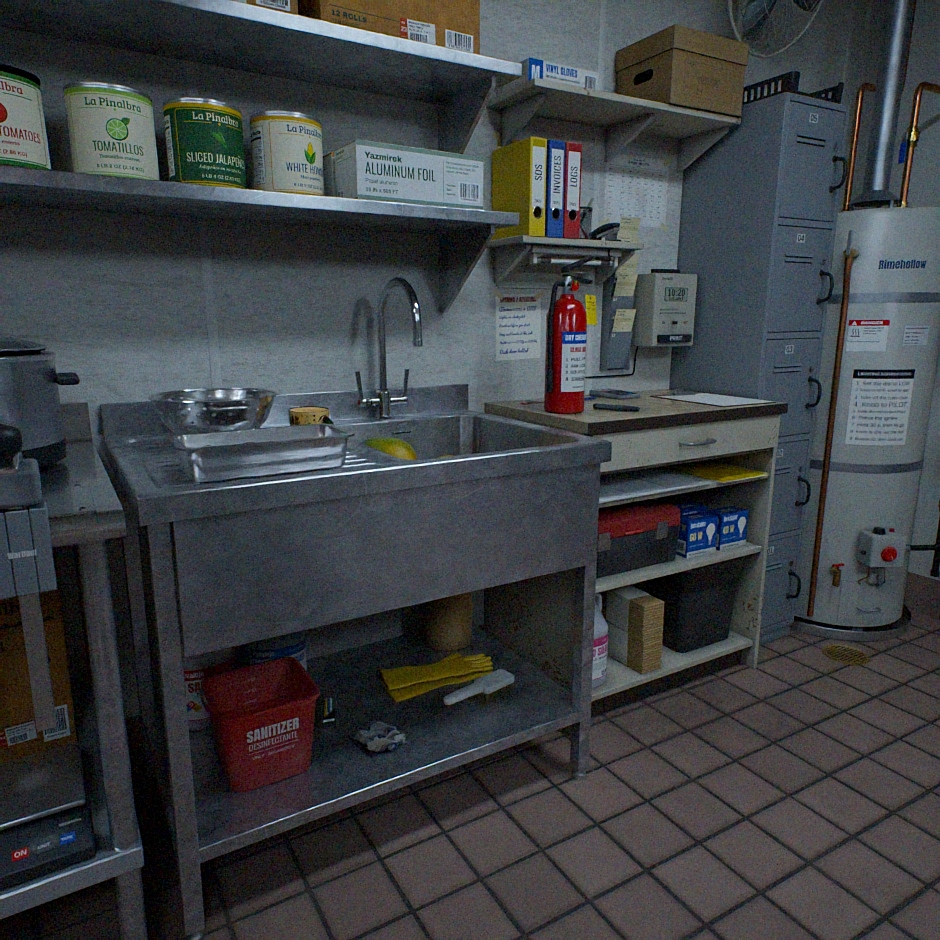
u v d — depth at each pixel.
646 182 2.376
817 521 2.554
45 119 1.522
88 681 1.771
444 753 1.599
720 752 1.938
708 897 1.463
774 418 2.175
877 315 2.384
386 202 1.616
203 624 1.228
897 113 2.447
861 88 2.532
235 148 1.525
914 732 2.041
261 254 1.792
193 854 1.315
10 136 1.304
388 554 1.389
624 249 2.178
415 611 2.225
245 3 1.399
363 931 1.383
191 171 1.489
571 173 1.983
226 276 1.759
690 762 1.894
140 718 1.816
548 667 2.070
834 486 2.538
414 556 1.420
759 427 2.147
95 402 1.664
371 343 1.985
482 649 2.092
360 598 1.375
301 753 1.515
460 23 1.664
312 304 1.880
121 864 1.207
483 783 1.808
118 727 1.168
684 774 1.848
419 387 2.070
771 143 2.156
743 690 2.259
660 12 2.279
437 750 1.610
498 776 1.836
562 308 1.898
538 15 2.063
